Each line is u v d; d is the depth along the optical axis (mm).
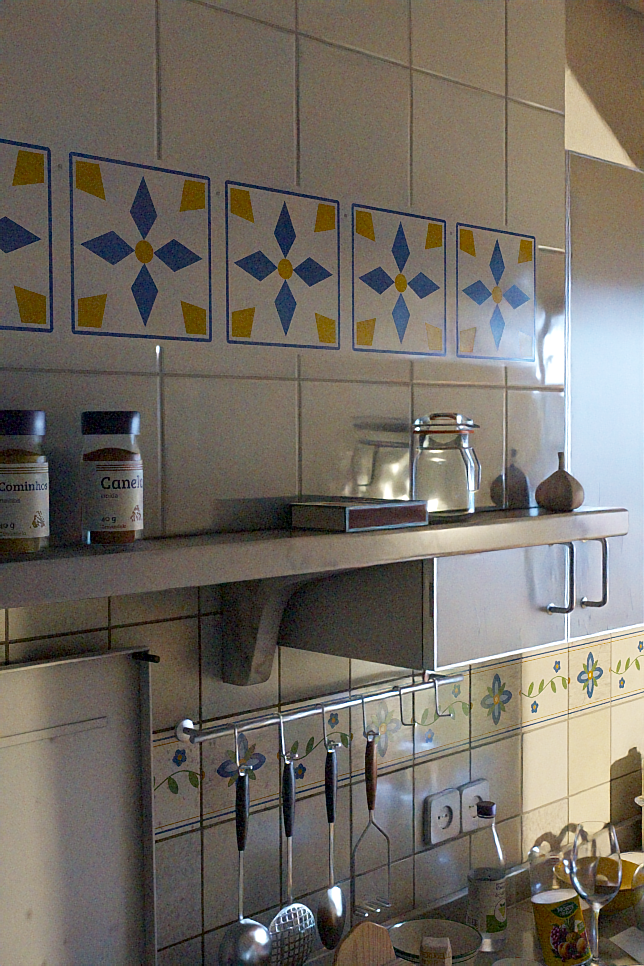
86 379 918
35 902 1490
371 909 1839
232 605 1708
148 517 962
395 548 1055
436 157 1196
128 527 880
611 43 2408
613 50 2414
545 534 1211
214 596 1719
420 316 1184
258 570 944
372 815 1849
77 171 908
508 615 1645
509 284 1283
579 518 1252
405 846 2020
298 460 1075
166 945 1673
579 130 2338
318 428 1091
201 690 1707
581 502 1283
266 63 1037
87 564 834
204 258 995
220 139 1004
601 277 1785
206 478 1002
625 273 1830
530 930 2091
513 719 2222
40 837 1494
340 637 1652
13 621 1495
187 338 984
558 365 1350
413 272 1175
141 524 892
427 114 1185
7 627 1491
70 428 909
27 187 879
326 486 1100
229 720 1744
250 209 1028
